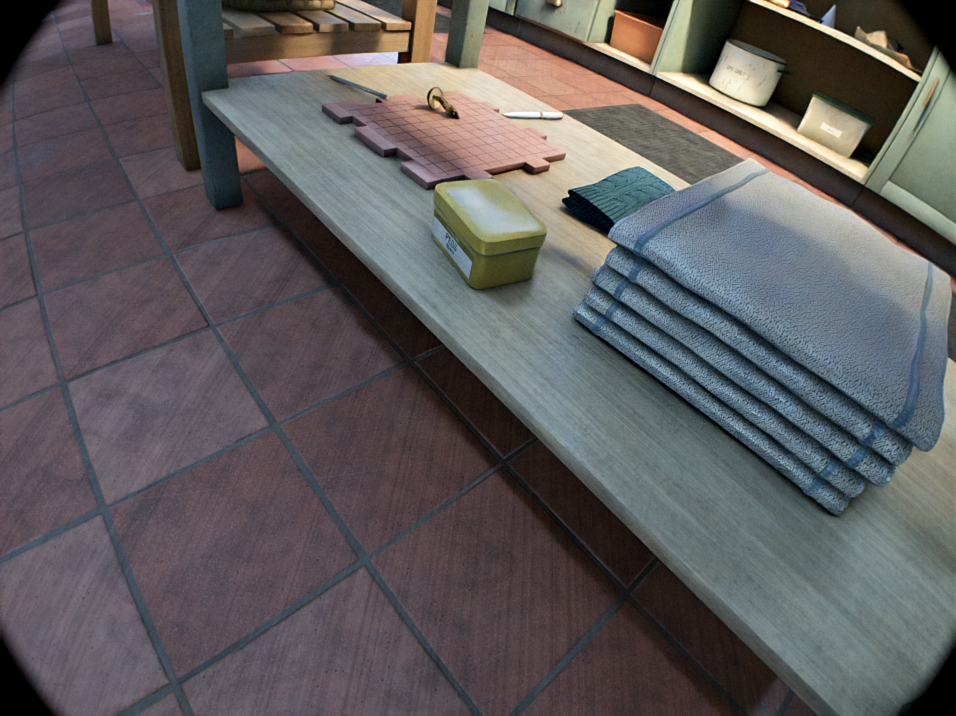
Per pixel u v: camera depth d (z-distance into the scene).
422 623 0.463
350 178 0.596
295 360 0.661
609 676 0.458
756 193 0.517
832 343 0.335
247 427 0.576
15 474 0.469
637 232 0.395
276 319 0.707
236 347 0.656
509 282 0.501
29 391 0.541
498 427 0.646
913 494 0.404
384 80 0.881
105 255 0.735
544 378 0.418
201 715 0.370
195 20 0.642
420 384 0.673
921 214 1.395
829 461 0.354
